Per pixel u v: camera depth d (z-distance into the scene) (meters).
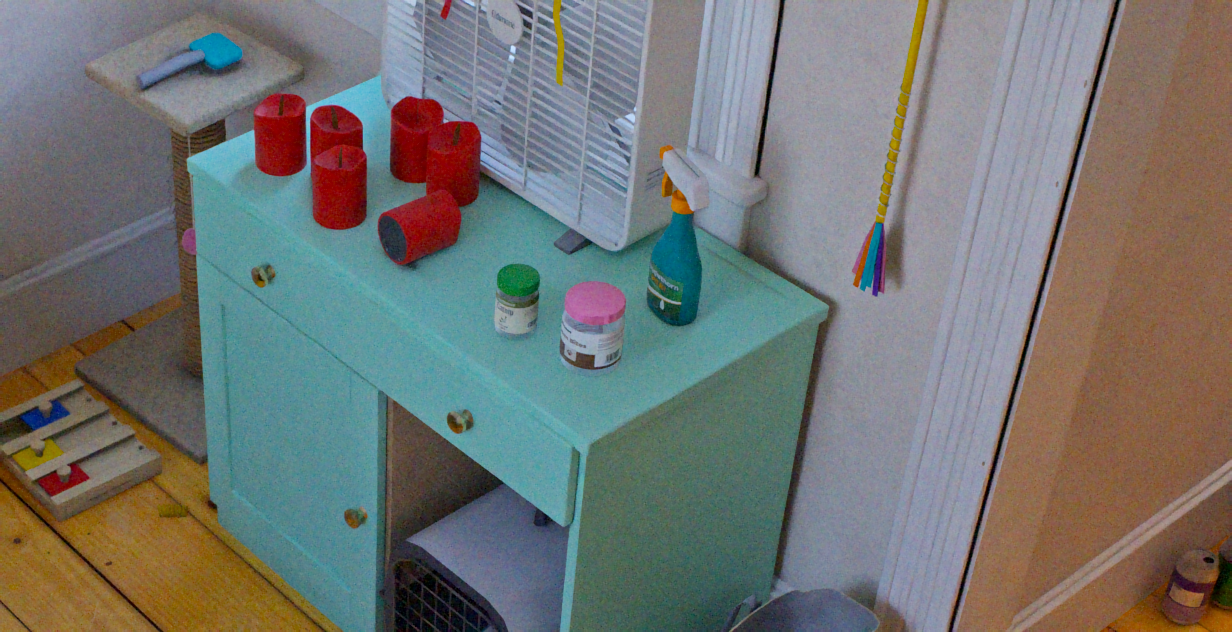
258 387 3.243
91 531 3.580
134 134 3.819
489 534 3.033
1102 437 3.011
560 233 2.967
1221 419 3.290
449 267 2.907
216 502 3.517
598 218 2.952
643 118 2.745
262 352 3.185
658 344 2.777
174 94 3.391
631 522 2.823
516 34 2.861
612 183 3.001
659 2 2.640
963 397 2.728
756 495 3.013
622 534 2.824
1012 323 2.614
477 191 3.024
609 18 2.705
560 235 2.963
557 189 3.006
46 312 3.885
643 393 2.701
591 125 2.908
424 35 3.028
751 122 2.813
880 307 2.803
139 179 3.885
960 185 2.606
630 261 2.916
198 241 3.180
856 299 2.832
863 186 2.734
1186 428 3.211
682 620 3.068
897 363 2.823
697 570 3.017
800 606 2.996
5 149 3.645
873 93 2.653
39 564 3.520
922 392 2.809
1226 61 2.626
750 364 2.808
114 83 3.424
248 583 3.484
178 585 3.481
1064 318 2.641
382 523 3.131
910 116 2.622
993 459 2.740
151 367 3.868
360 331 2.925
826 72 2.700
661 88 2.736
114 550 3.545
